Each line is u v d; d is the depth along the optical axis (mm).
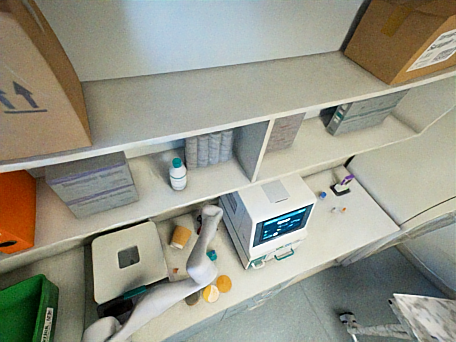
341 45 1024
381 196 1737
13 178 794
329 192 1779
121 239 1207
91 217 852
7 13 388
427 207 1500
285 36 884
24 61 424
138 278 1107
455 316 1381
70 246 1330
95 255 1151
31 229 794
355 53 967
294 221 1212
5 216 707
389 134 1297
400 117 1375
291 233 1289
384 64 886
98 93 706
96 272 1108
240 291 1309
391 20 847
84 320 1182
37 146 535
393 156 1586
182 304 1245
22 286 1134
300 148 1169
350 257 2126
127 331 872
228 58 860
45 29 535
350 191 1794
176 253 1399
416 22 803
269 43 880
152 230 1251
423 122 1291
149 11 667
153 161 1031
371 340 2055
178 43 755
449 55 906
